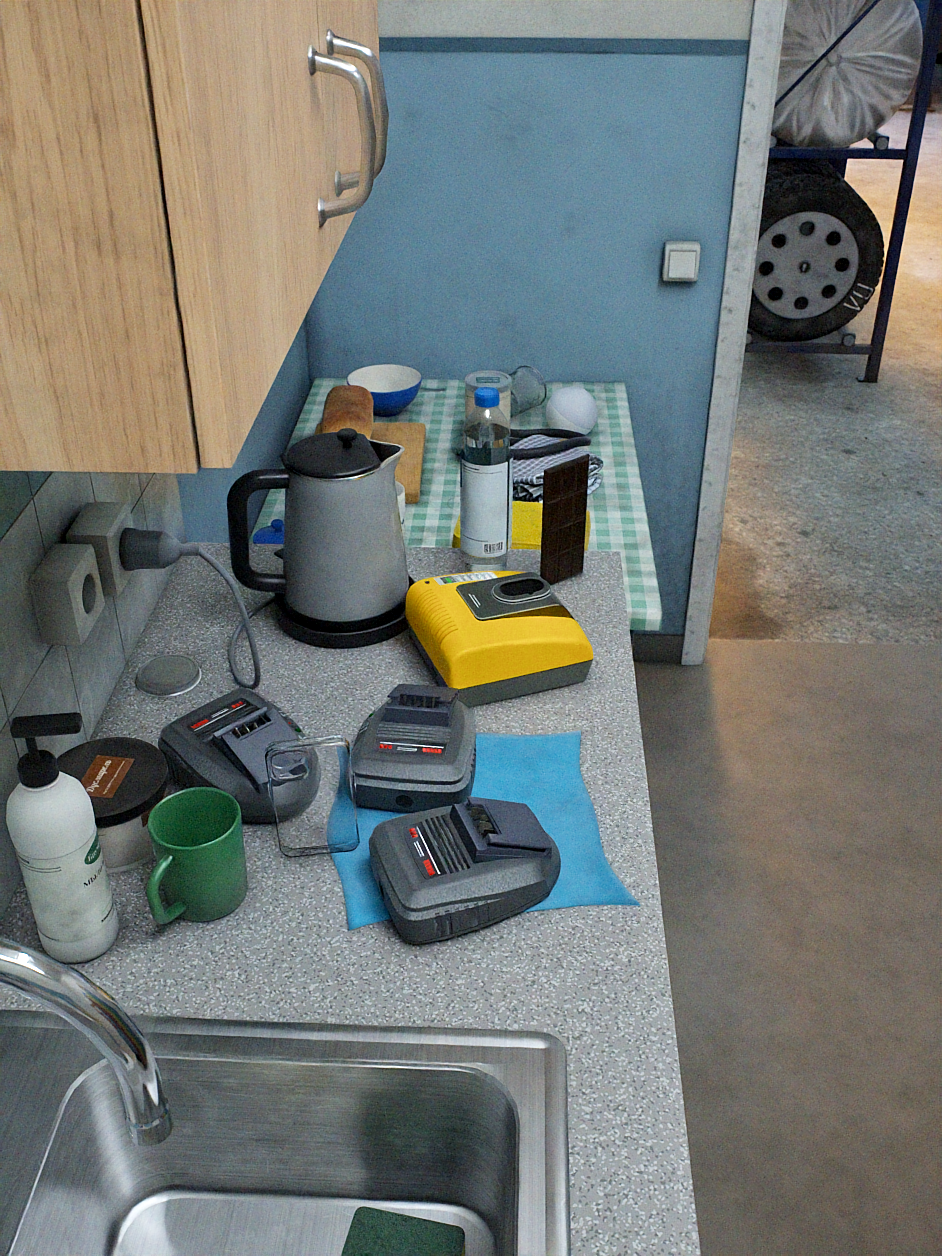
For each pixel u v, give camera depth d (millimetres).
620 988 1025
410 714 1235
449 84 2296
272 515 2059
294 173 834
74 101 571
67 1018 617
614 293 2504
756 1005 2118
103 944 1049
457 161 2374
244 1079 975
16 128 579
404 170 2388
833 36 3974
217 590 1568
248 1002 1013
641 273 2479
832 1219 1784
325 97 952
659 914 1096
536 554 1645
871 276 4385
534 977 1036
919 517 3637
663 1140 904
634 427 2667
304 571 1428
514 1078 948
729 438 2661
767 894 2342
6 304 628
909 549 3474
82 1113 957
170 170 589
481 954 1057
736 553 3455
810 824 2508
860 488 3799
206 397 654
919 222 6454
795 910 2306
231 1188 1046
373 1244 978
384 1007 1009
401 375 2458
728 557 3436
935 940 2241
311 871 1143
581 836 1180
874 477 3865
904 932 2258
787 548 3479
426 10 2227
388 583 1450
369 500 1389
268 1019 999
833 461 3963
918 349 4836
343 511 1382
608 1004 1011
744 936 2252
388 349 2594
